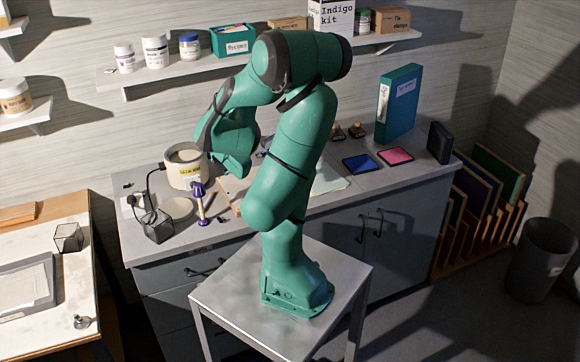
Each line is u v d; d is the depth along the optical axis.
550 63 2.025
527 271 2.096
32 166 1.595
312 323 1.101
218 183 1.637
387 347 2.047
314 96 0.796
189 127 1.789
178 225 1.478
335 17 1.604
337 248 1.763
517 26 2.153
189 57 1.489
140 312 2.256
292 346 1.046
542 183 2.270
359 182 1.656
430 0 1.900
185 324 1.655
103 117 1.611
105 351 1.262
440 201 1.878
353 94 2.033
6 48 1.265
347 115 2.090
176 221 1.487
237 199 1.548
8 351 1.101
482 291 2.299
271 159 0.913
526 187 2.389
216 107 1.033
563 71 1.966
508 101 2.361
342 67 0.845
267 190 0.920
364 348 2.049
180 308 1.592
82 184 1.729
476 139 2.607
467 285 2.341
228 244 1.505
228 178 1.657
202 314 1.216
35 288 1.286
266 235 1.065
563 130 2.056
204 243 1.431
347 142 1.903
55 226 1.545
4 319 1.172
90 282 1.319
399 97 1.786
